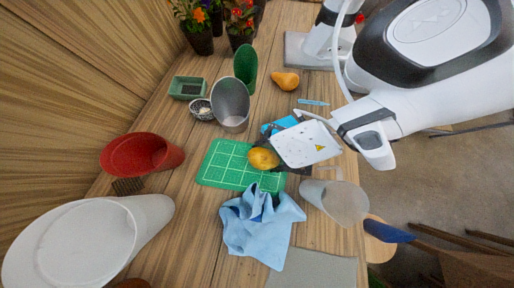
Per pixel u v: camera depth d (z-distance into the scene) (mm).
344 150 376
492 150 1442
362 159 1275
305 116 413
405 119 130
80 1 220
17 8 167
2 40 165
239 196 309
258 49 508
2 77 170
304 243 285
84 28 231
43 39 193
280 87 423
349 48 465
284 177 331
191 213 289
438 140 1433
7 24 166
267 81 451
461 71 103
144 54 348
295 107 419
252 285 253
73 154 255
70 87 231
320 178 341
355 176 350
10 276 146
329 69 486
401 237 568
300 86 454
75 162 260
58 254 179
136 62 332
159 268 251
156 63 390
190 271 253
